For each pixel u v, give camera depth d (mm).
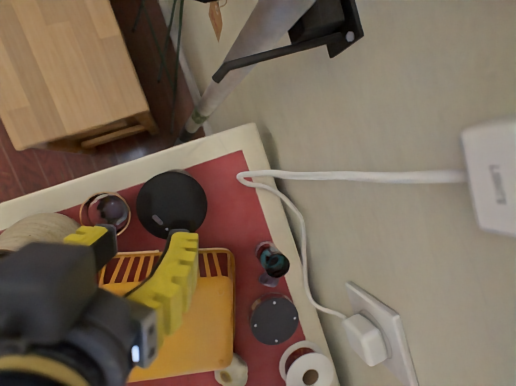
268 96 387
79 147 857
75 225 339
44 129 595
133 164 377
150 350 124
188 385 418
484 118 134
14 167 986
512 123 104
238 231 415
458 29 131
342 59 216
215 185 403
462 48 132
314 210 376
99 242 177
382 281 275
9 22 567
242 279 423
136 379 320
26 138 590
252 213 417
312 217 391
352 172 189
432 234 191
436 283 204
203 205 215
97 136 929
